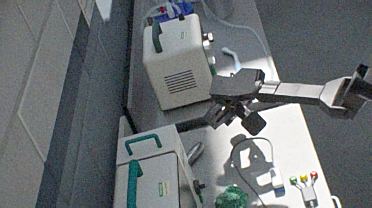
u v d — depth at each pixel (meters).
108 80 1.679
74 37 1.458
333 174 2.604
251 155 1.514
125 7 2.210
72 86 1.344
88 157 1.323
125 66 1.943
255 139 1.560
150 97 1.866
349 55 3.281
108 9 1.853
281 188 1.378
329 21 3.624
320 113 2.958
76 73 1.400
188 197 1.242
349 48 3.335
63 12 1.423
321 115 2.943
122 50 1.963
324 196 1.335
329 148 2.741
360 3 3.688
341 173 2.595
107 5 1.880
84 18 1.598
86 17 1.595
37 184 1.015
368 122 2.805
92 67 1.559
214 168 1.515
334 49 3.369
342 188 2.524
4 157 0.922
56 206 1.071
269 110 1.641
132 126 1.783
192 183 1.355
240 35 2.013
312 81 3.188
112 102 1.659
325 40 3.470
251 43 1.951
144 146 1.290
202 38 1.730
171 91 1.732
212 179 1.485
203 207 1.416
